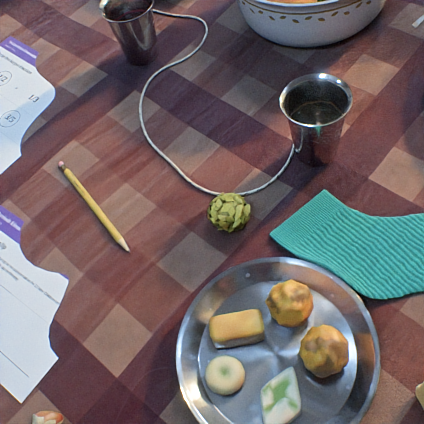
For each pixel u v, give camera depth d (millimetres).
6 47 793
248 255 531
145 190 600
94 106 686
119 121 666
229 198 535
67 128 672
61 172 636
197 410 440
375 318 474
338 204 540
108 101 688
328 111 563
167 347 493
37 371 502
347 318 474
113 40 756
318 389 447
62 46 768
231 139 619
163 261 543
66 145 658
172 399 467
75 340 512
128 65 722
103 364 494
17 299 549
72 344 510
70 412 476
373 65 641
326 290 488
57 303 538
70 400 482
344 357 429
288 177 575
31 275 562
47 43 781
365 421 430
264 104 640
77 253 567
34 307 541
